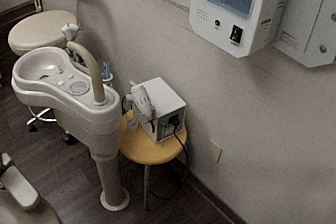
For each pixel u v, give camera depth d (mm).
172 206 1452
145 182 1189
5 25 2826
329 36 563
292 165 894
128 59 1460
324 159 768
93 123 884
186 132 1245
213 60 971
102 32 1553
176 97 1135
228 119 1060
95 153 1049
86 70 1179
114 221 1371
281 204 1028
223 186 1315
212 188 1409
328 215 836
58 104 962
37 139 1709
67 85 949
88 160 1627
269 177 1019
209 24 680
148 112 998
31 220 873
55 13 1452
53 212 920
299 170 876
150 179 1564
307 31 608
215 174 1322
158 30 1136
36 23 1364
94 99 882
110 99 908
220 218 1410
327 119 703
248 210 1238
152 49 1239
